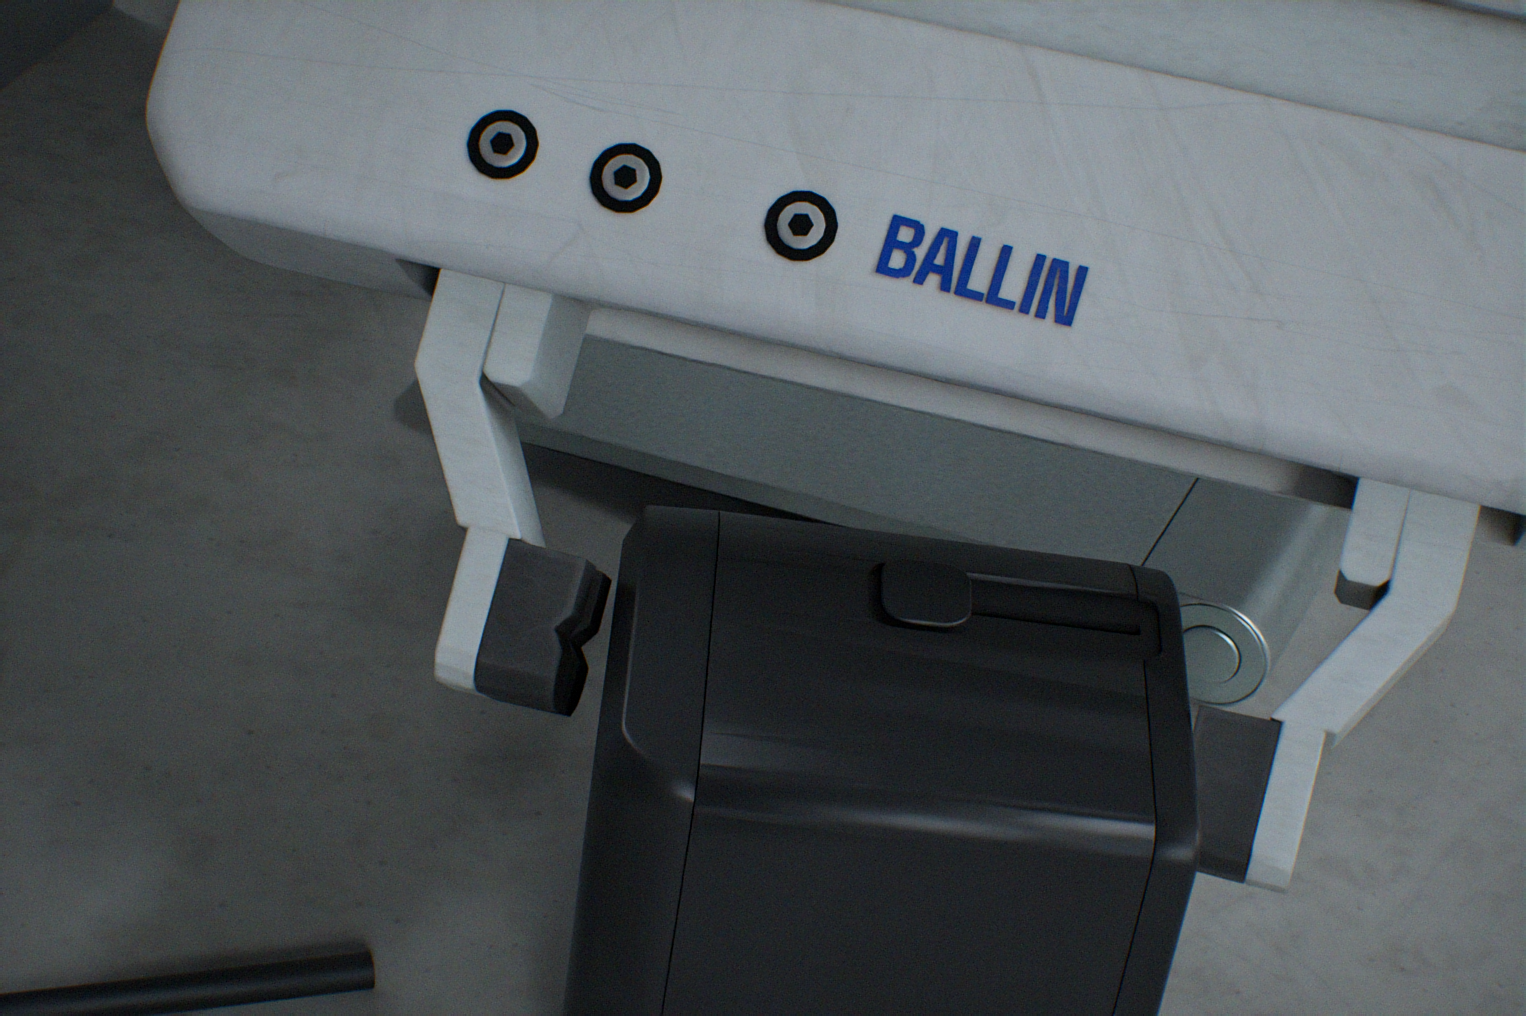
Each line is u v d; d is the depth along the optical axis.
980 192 0.400
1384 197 0.394
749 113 0.405
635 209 0.404
